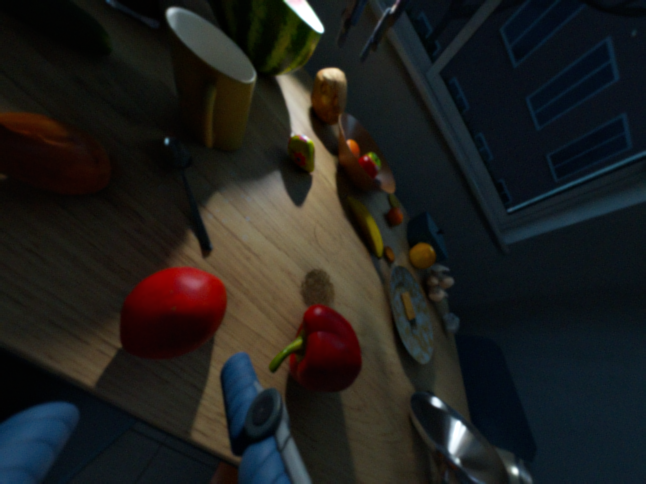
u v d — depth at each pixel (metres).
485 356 0.693
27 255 0.094
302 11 0.270
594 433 0.536
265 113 0.311
